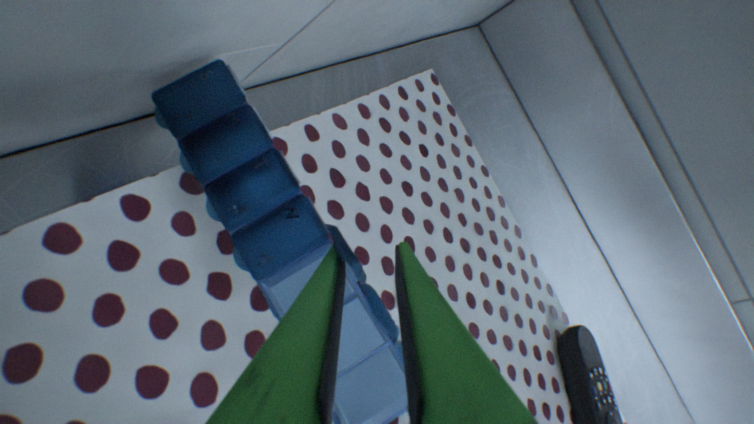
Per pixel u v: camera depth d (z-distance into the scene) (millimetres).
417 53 485
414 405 104
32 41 139
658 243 618
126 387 201
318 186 320
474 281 411
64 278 199
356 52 392
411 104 440
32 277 191
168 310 224
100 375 196
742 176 565
